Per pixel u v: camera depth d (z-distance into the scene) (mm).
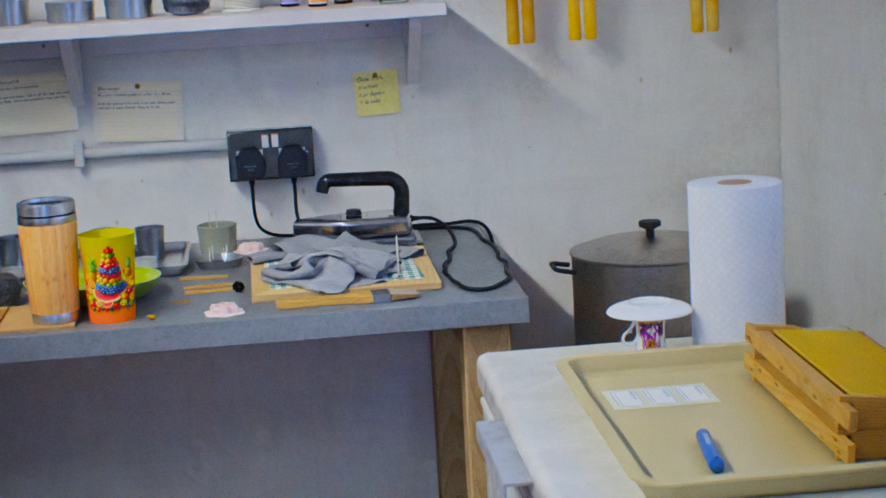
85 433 3422
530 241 3441
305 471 3474
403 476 3493
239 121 3353
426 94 3376
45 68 3304
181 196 3366
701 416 2295
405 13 3146
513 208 3428
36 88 3305
